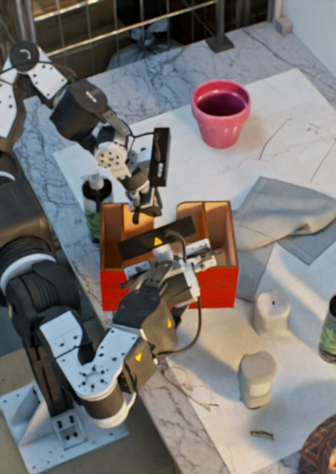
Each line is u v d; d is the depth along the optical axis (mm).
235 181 1952
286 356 1663
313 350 1670
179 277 1237
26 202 1326
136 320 1166
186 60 2228
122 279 1480
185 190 1937
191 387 1625
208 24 2971
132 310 1184
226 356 1666
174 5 3178
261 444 1546
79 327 1196
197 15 3015
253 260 1806
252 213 1853
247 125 2066
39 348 1614
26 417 1902
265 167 1978
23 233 1311
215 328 1707
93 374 1124
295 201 1887
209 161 1992
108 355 1137
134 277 1376
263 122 2072
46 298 1248
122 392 1178
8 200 1330
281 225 1819
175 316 1266
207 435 1563
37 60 1376
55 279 1263
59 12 2127
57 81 1416
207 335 1697
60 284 1260
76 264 1816
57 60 2709
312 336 1690
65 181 1965
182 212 1591
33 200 1329
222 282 1501
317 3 2113
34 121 2094
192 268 1257
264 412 1587
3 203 1326
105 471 1846
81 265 1814
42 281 1263
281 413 1585
